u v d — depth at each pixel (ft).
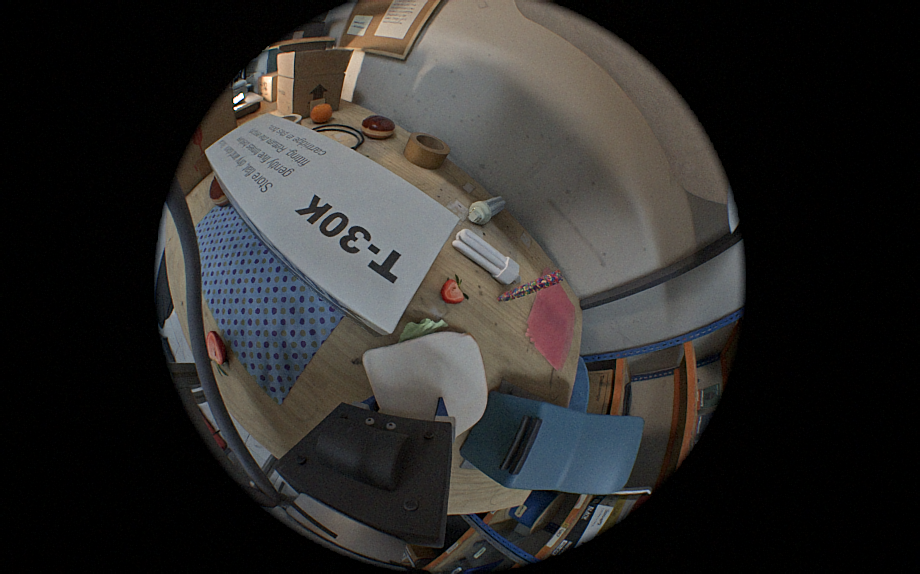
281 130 0.234
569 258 1.464
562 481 0.241
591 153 0.730
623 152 0.556
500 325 0.924
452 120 1.048
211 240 0.248
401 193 0.378
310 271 0.228
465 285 0.900
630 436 0.218
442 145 1.088
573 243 1.334
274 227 0.204
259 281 0.406
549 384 0.973
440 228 0.397
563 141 0.793
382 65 0.678
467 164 1.329
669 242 0.636
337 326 0.544
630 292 1.091
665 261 0.745
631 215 0.810
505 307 0.990
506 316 0.970
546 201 1.222
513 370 0.862
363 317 0.258
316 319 0.507
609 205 0.900
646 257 0.892
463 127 1.067
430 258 0.354
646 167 0.489
